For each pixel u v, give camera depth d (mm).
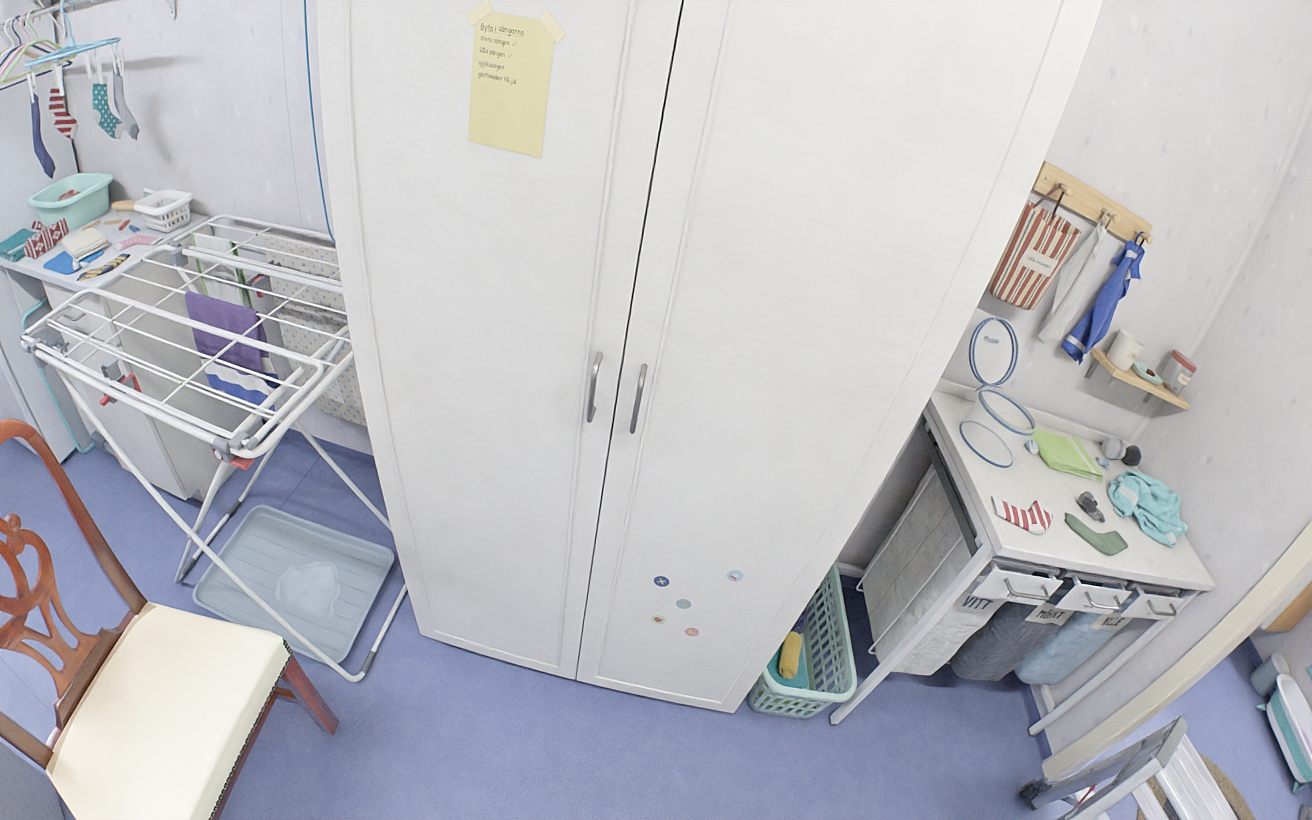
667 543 961
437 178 616
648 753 1303
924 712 1532
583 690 1403
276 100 1091
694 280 662
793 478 835
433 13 503
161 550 1290
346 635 1326
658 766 1280
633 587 1055
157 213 1091
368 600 1430
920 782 1340
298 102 1095
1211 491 1028
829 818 1235
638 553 988
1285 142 769
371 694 1229
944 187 553
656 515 920
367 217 654
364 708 1194
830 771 1343
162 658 729
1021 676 1387
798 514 881
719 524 916
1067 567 930
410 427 871
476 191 623
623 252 651
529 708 1325
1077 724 1318
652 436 817
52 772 472
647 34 505
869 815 1251
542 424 829
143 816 518
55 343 1169
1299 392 767
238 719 729
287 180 1218
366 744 1127
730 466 835
